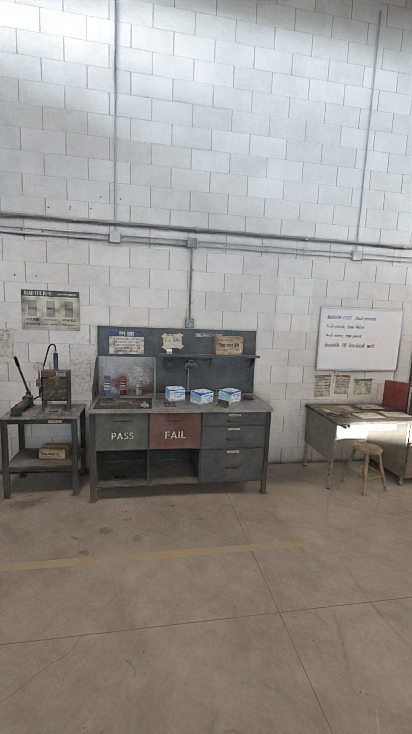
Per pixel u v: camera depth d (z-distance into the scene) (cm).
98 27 318.7
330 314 400.4
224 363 386.8
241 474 339.3
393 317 414.7
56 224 338.4
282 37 346.5
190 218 358.7
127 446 315.5
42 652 178.3
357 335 410.4
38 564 239.5
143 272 359.2
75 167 333.4
